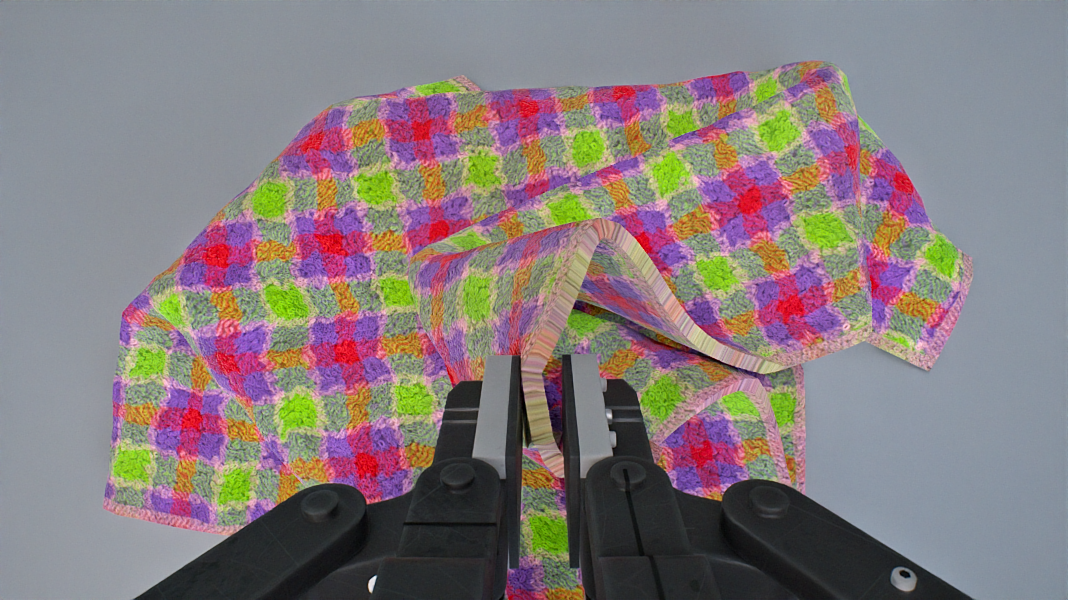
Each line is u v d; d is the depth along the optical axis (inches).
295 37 9.71
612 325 7.68
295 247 8.13
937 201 8.79
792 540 3.51
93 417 8.84
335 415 7.83
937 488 8.14
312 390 7.83
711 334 7.76
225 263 7.89
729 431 7.72
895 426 8.30
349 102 8.51
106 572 8.46
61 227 9.36
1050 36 9.13
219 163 9.41
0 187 9.52
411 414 7.98
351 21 9.71
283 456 7.80
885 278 8.19
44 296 9.19
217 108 9.57
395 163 8.31
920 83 9.10
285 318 7.92
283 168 8.23
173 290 7.78
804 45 9.29
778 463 7.66
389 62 9.56
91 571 8.48
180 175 9.41
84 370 8.96
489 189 8.38
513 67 9.45
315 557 3.51
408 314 8.28
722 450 7.74
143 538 8.52
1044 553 7.94
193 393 8.47
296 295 8.03
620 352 7.49
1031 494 8.07
